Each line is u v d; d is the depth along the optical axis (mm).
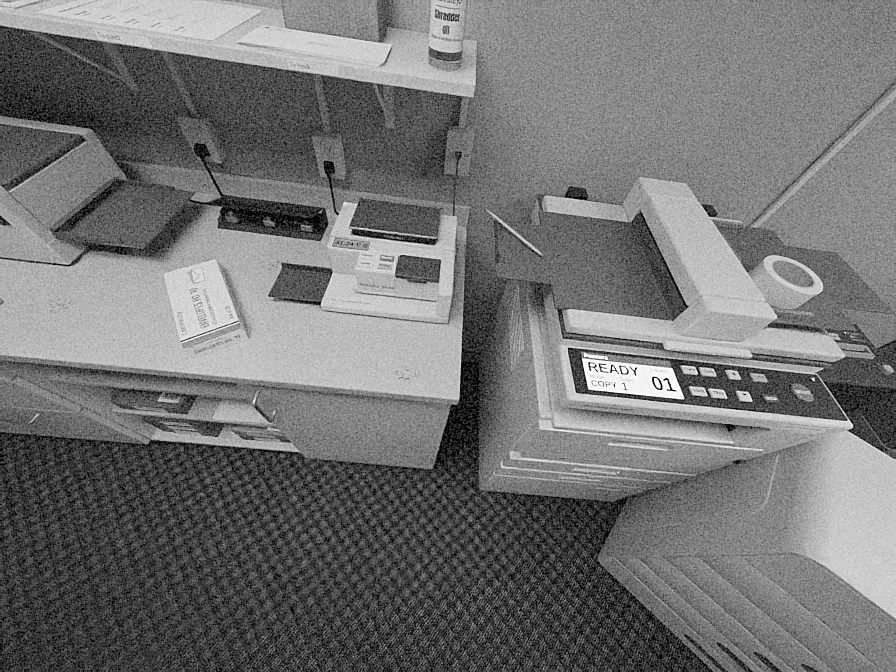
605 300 683
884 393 1151
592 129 852
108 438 1271
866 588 601
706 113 809
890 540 655
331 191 969
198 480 1349
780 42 698
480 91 799
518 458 963
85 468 1332
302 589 1185
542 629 1191
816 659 772
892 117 795
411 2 681
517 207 1047
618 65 744
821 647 739
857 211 992
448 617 1183
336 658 1093
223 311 745
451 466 1485
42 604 1096
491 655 1137
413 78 563
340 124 879
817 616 697
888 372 1142
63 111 896
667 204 778
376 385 728
